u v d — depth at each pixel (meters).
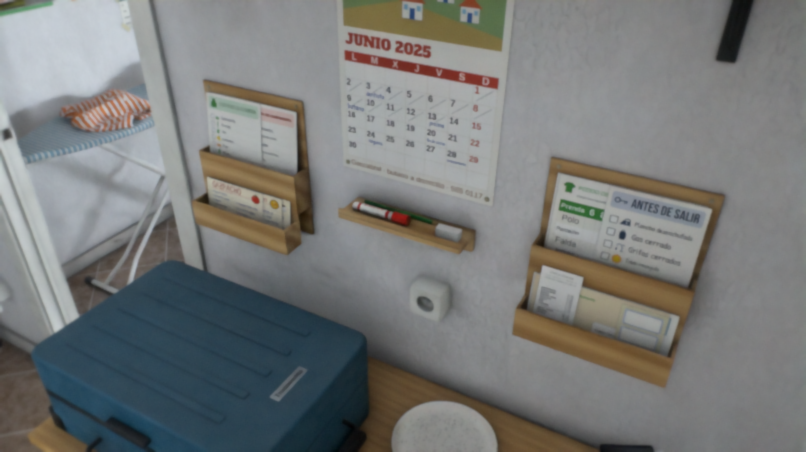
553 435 1.262
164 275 1.358
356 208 1.194
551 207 1.039
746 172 0.868
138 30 1.319
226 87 1.279
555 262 1.032
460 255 1.193
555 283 1.043
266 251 1.480
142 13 1.289
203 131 1.388
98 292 2.884
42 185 2.747
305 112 1.214
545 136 0.991
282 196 1.284
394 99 1.097
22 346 2.541
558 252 1.023
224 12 1.195
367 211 1.182
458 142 1.074
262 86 1.237
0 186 2.011
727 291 0.964
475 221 1.137
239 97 1.275
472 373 1.331
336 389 1.119
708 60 0.825
